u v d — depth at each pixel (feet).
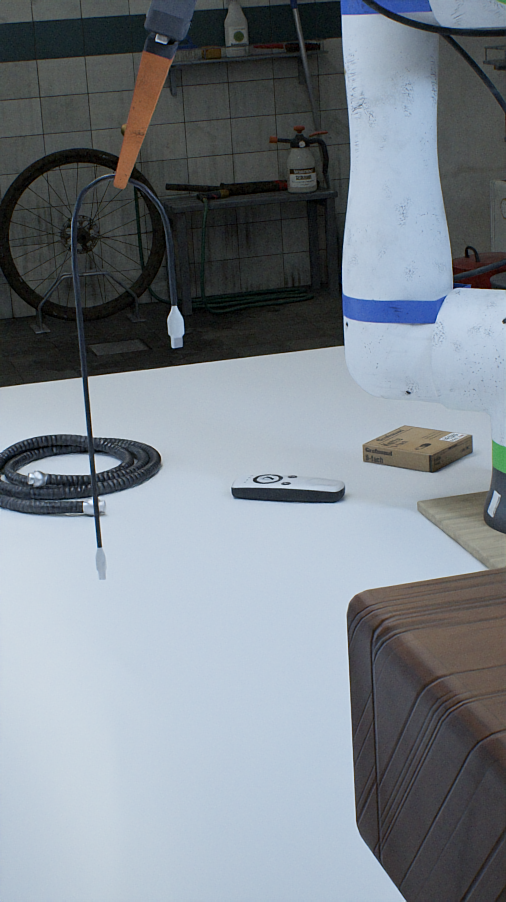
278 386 8.304
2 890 3.892
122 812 4.217
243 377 8.525
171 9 4.515
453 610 0.406
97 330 21.871
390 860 0.413
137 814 4.203
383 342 5.984
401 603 0.412
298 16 22.250
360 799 0.432
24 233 22.652
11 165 22.369
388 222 5.882
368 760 0.420
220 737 4.592
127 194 22.908
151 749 4.546
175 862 3.968
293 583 5.686
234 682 4.936
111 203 22.877
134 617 5.474
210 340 20.873
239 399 8.104
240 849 4.008
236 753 4.494
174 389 8.368
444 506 6.244
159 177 22.968
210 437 7.487
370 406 7.838
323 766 4.393
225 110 22.981
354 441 7.293
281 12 22.841
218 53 22.305
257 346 20.403
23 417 8.014
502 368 5.756
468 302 5.885
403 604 0.411
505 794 0.332
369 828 0.427
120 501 6.668
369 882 3.833
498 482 5.949
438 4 5.585
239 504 6.544
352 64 5.819
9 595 5.733
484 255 17.731
